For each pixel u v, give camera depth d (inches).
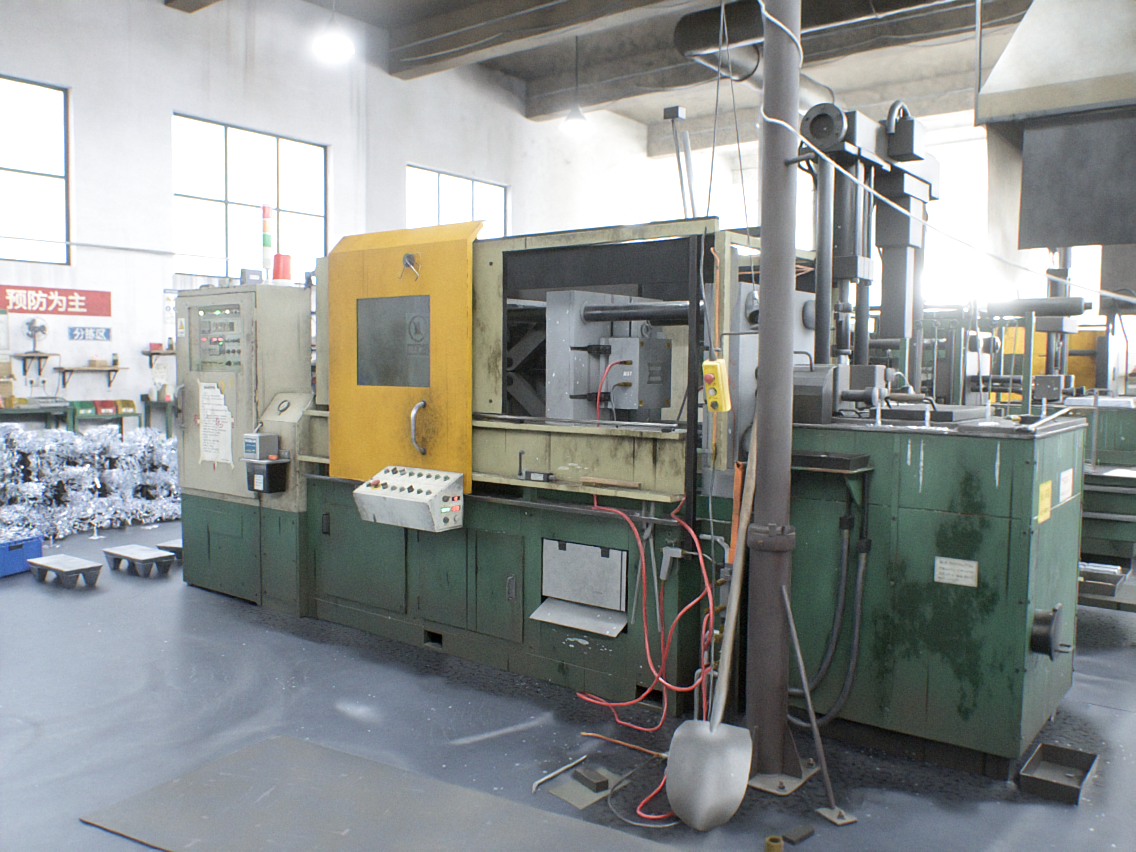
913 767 120.26
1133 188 239.80
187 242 463.59
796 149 112.56
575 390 154.83
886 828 104.18
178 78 449.09
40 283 404.63
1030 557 111.35
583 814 107.25
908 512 119.66
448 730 131.64
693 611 139.76
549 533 150.31
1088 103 245.74
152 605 196.84
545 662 152.12
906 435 119.36
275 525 191.93
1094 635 180.11
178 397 210.93
